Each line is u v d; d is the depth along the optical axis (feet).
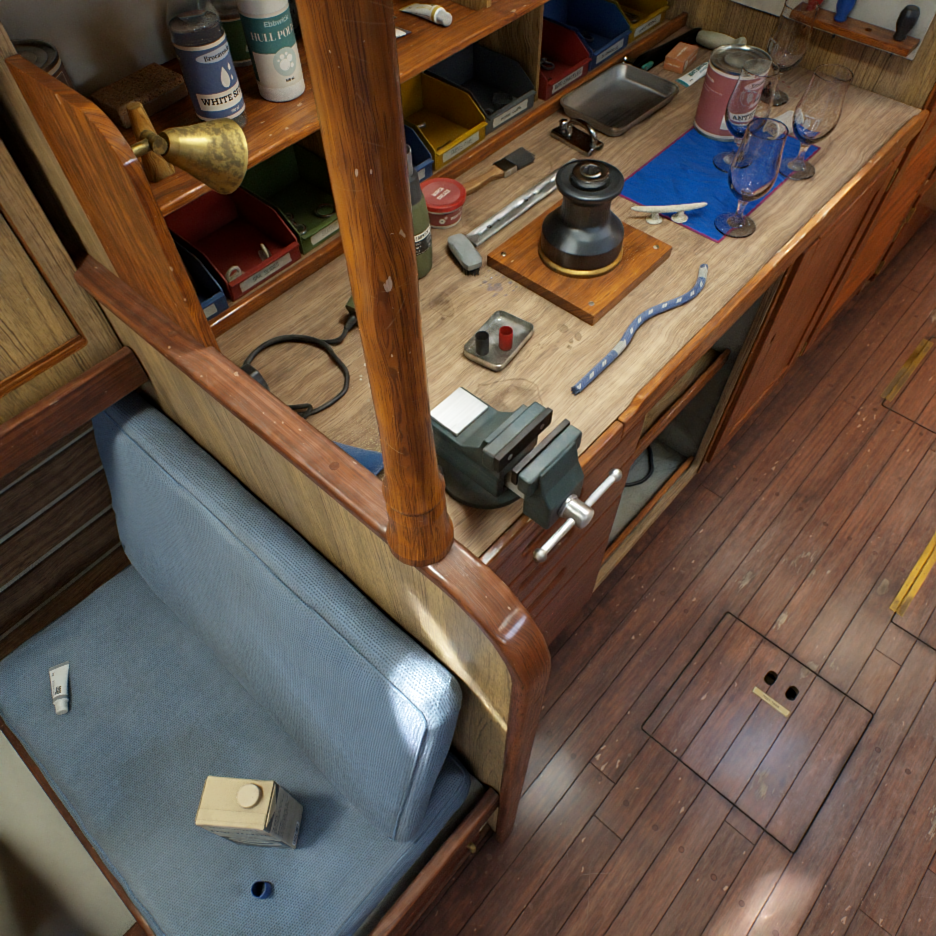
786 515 6.355
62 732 3.799
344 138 1.024
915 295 7.913
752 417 6.983
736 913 4.670
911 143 5.044
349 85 0.959
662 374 3.412
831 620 5.795
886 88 4.856
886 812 4.993
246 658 3.489
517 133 4.635
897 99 4.852
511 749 2.757
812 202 4.235
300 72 3.255
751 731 5.317
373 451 3.185
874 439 6.811
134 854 3.481
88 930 4.599
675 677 5.552
